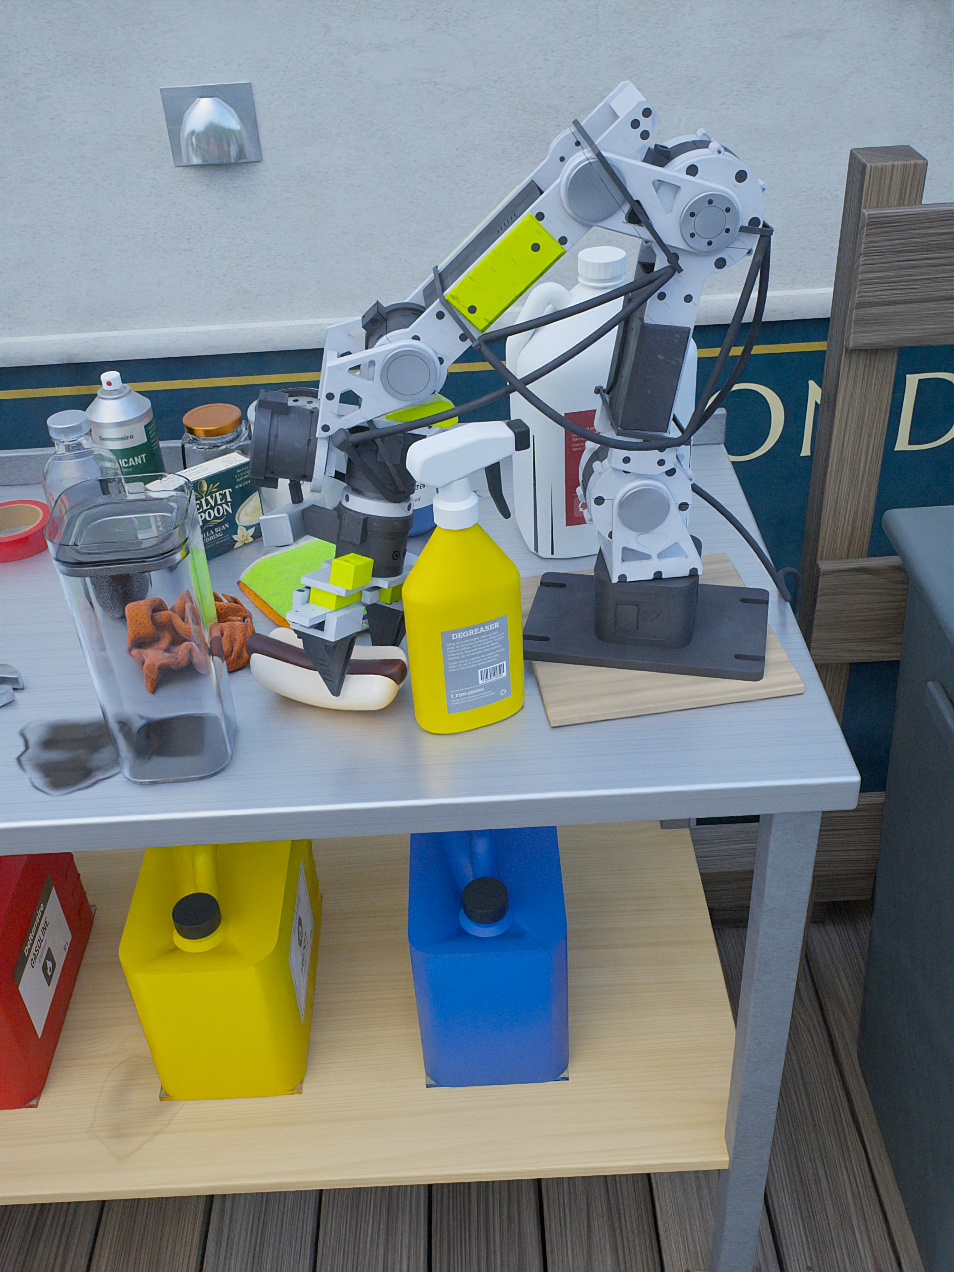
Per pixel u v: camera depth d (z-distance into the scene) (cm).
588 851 166.7
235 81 155.4
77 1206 163.4
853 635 145.8
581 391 111.7
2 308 171.8
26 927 138.1
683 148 86.3
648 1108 134.8
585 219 84.6
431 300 90.2
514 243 85.6
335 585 94.9
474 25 152.2
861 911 196.7
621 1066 139.3
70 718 105.9
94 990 152.2
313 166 161.6
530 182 89.1
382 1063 141.4
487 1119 134.8
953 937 127.9
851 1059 174.9
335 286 171.0
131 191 163.0
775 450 187.2
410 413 95.6
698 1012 144.6
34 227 165.5
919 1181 148.6
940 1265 144.1
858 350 127.1
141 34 152.1
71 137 158.9
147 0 149.9
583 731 100.7
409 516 98.6
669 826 169.0
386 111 157.8
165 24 151.5
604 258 109.6
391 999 148.6
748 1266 140.4
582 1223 157.7
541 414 113.0
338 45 153.2
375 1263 154.9
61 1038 146.6
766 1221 156.7
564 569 120.8
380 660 102.5
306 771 98.6
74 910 153.7
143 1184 130.8
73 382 178.4
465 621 95.1
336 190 163.4
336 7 150.8
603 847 167.2
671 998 146.5
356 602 98.9
